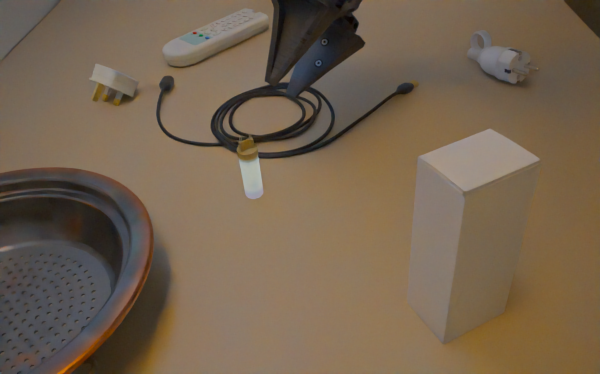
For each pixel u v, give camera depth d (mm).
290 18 446
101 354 391
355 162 546
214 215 499
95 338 336
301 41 435
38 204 477
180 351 388
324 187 519
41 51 815
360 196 505
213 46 746
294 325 398
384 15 826
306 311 407
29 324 414
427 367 364
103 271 451
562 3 812
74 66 766
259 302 417
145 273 376
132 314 417
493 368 360
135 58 772
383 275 429
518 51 619
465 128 578
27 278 451
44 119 657
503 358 365
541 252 436
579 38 720
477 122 585
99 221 461
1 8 806
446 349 374
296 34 446
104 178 464
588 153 530
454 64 689
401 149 557
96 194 459
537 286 410
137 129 624
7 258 472
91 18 905
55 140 618
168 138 605
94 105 675
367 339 384
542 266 424
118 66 756
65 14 928
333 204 499
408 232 464
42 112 671
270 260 450
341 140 577
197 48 730
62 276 450
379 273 431
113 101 679
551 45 710
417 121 595
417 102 625
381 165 539
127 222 419
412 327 389
